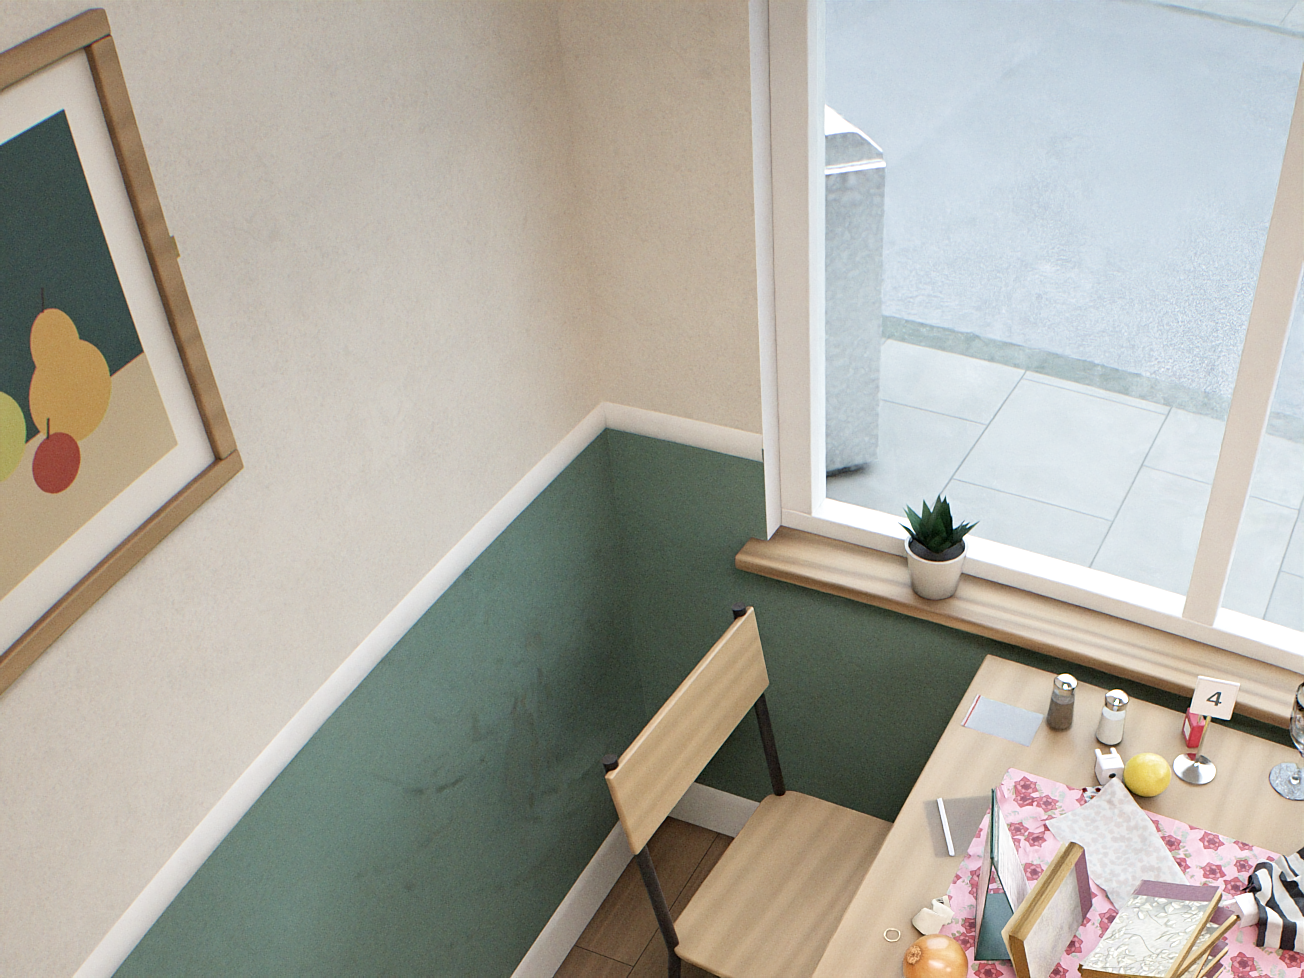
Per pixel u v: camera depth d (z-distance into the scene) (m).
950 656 2.153
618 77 1.535
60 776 1.237
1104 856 1.786
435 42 1.311
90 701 1.243
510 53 1.437
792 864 2.131
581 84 1.558
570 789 2.367
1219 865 1.787
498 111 1.469
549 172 1.620
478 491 1.774
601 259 1.777
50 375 1.031
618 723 2.459
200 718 1.414
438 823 1.987
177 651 1.341
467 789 2.034
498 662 1.991
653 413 1.973
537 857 2.335
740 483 2.027
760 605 2.220
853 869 2.129
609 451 2.067
